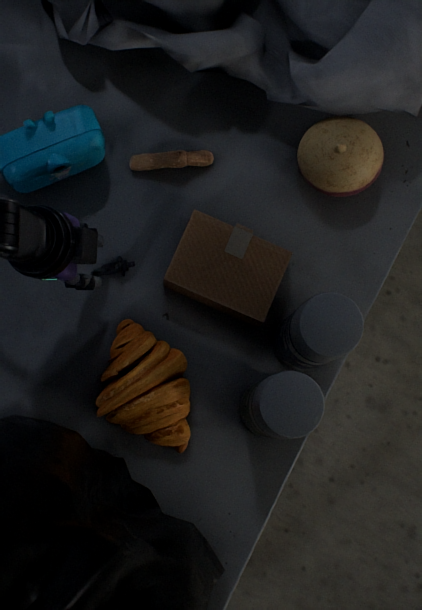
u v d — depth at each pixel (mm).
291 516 1837
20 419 869
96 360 1097
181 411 1055
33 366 1092
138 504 1050
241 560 1078
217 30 1106
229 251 1064
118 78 1139
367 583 1830
